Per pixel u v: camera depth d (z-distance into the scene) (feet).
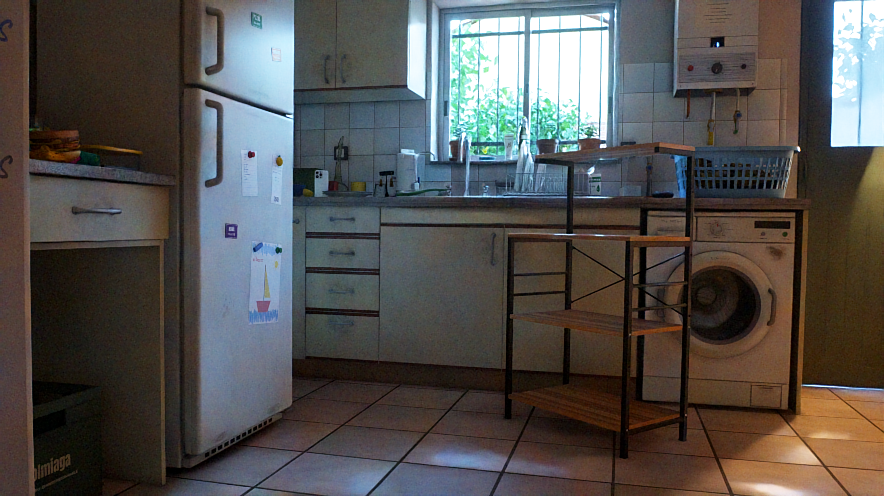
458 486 6.716
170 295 6.733
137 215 6.088
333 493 6.492
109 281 6.654
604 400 8.828
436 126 12.924
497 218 10.392
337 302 11.092
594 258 10.057
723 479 6.965
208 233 6.781
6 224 1.492
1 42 1.465
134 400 6.634
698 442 8.179
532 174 11.126
